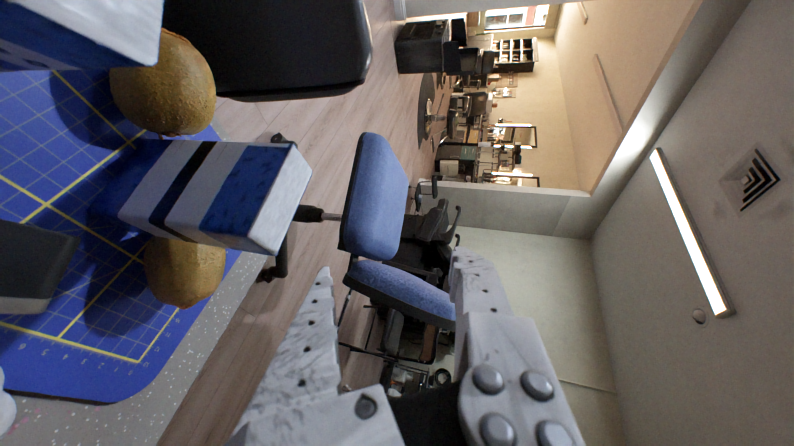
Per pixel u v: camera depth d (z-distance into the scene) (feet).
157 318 0.642
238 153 0.498
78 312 0.512
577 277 13.956
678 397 7.892
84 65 0.282
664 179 9.226
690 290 7.863
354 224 2.910
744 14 7.139
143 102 0.486
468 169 18.662
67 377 0.507
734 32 7.372
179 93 0.507
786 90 5.926
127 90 0.477
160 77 0.485
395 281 2.722
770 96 6.244
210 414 3.840
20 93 0.424
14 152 0.424
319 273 0.366
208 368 3.731
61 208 0.477
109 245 0.544
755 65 6.681
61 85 0.463
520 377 0.198
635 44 12.464
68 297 0.497
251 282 0.920
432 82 15.739
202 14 0.803
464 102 15.058
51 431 0.504
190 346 0.739
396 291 2.668
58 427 0.512
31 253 0.292
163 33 0.505
